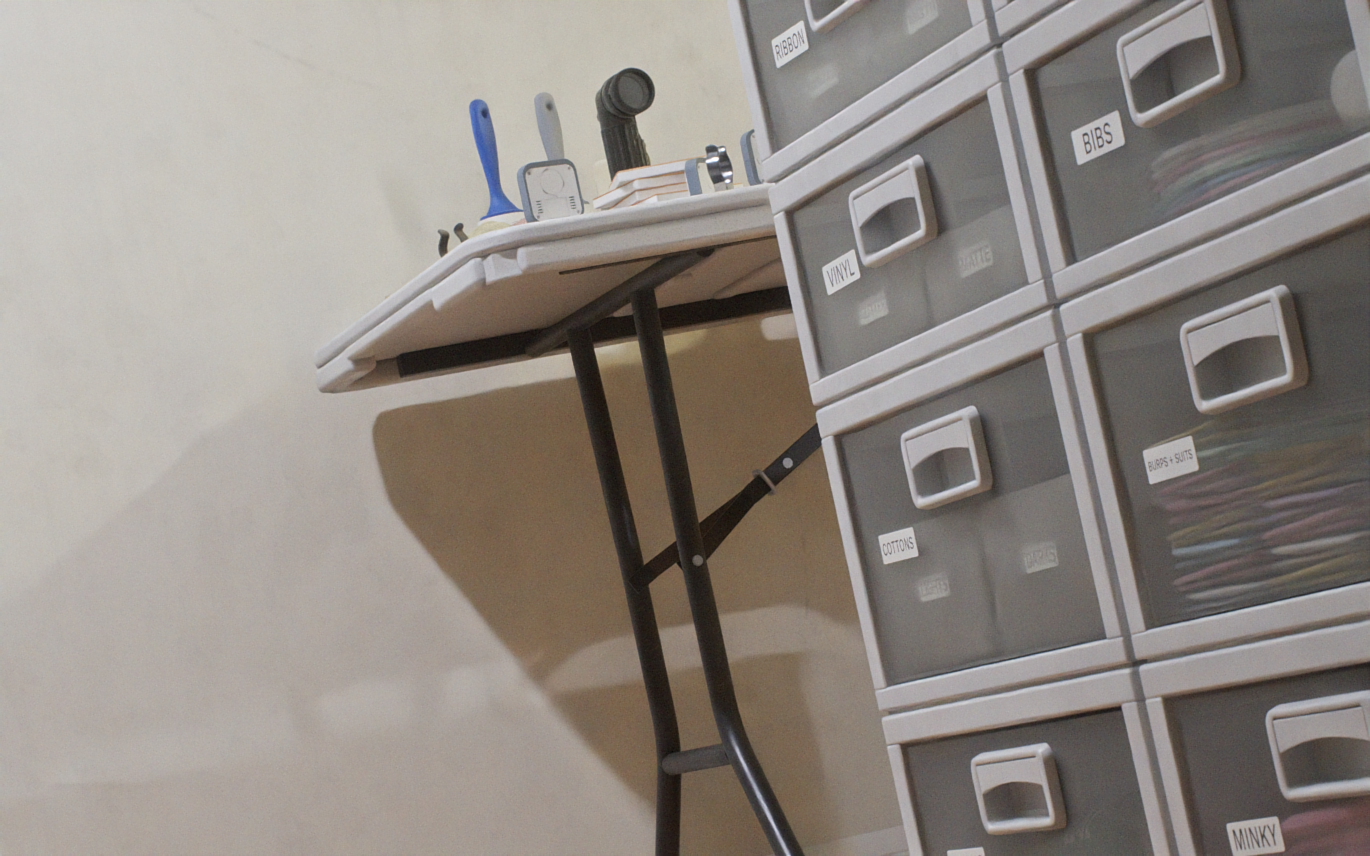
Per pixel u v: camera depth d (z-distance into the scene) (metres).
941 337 2.876
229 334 4.308
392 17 4.409
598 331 4.322
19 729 4.187
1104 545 2.677
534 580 4.372
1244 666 2.505
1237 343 2.488
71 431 4.244
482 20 4.439
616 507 4.098
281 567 4.291
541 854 4.333
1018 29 2.664
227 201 4.327
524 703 4.350
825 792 4.438
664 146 4.483
